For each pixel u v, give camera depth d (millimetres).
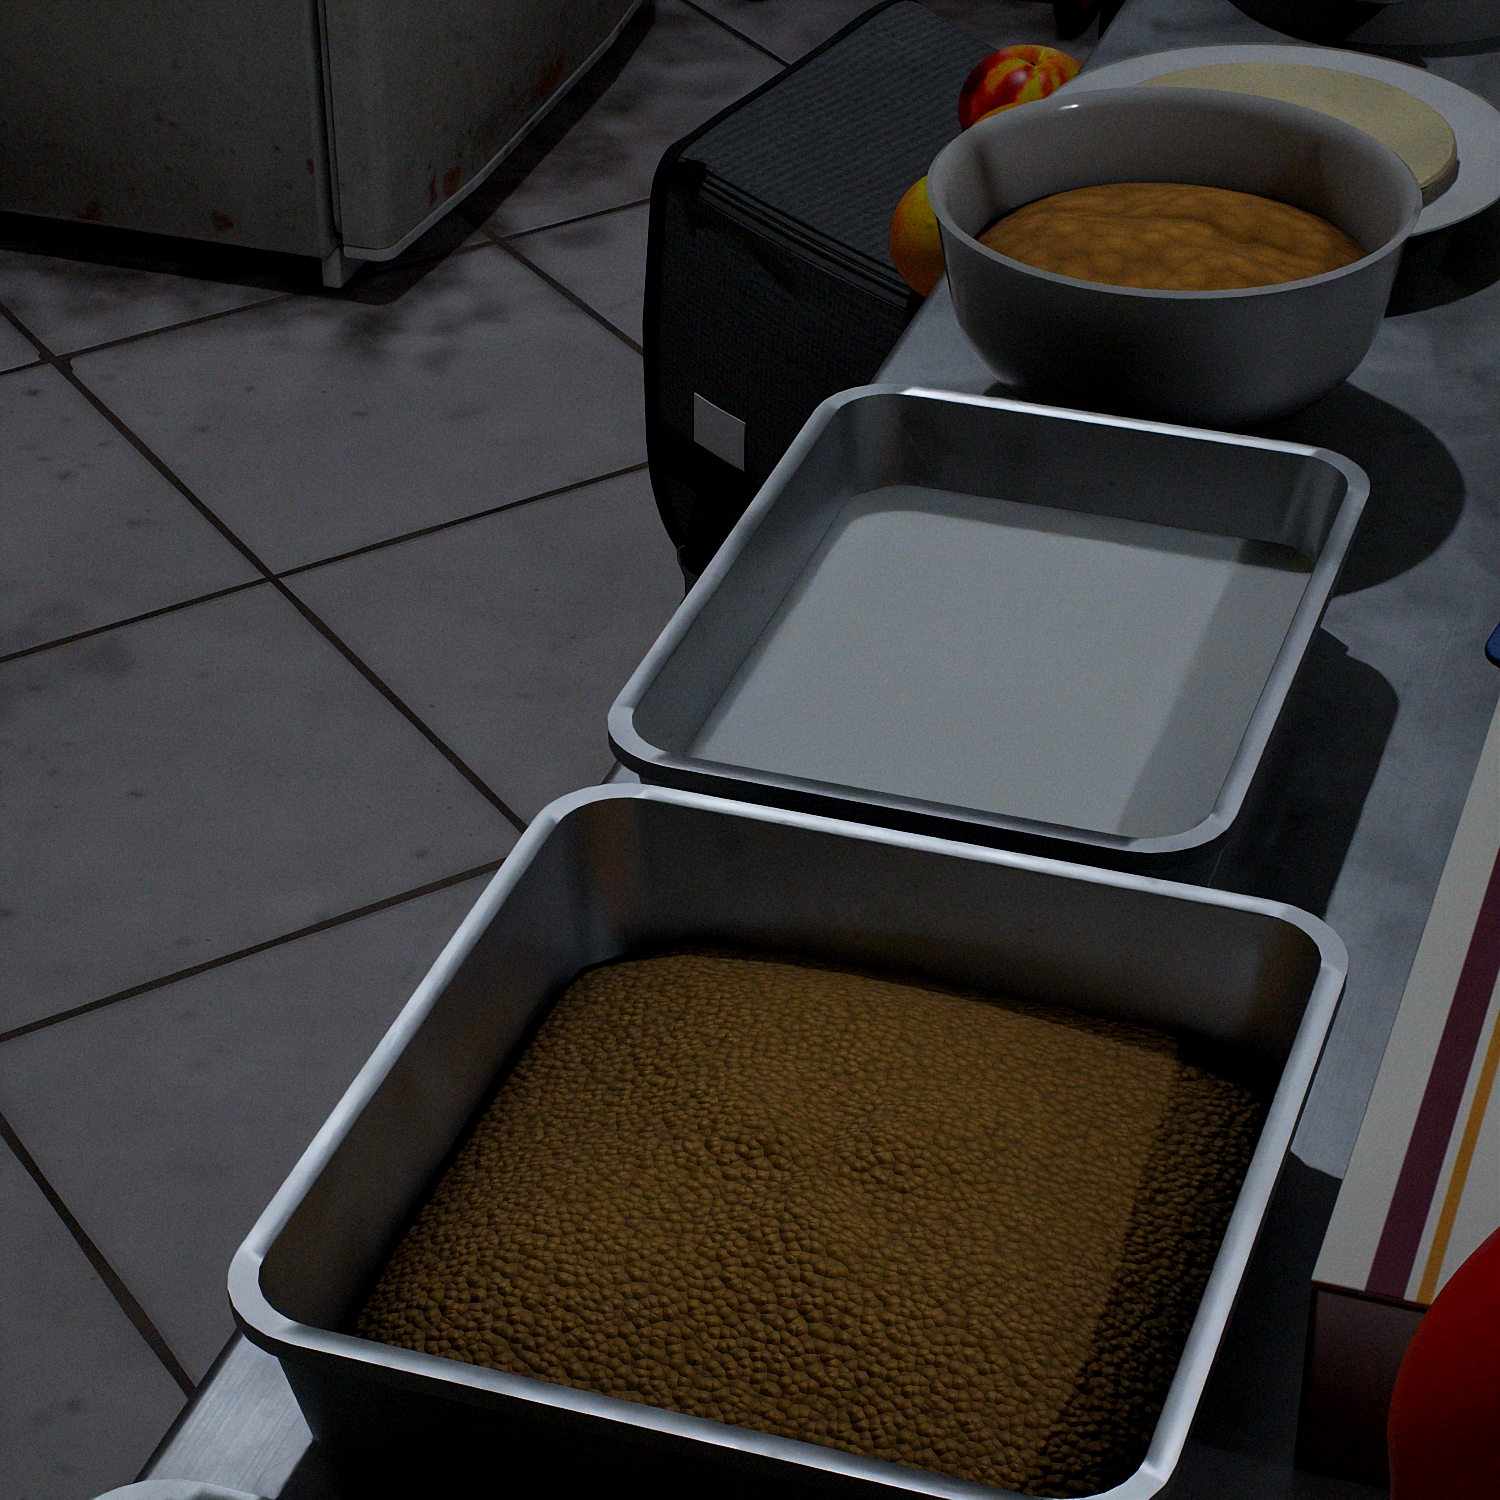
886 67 2016
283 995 2164
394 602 2531
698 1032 692
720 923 731
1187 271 898
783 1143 655
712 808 722
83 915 2232
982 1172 653
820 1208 641
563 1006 712
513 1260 636
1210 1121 680
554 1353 622
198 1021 2144
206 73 2824
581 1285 630
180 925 2222
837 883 718
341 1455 620
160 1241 1984
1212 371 875
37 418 2755
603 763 2364
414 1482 618
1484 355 963
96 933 2216
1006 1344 618
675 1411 615
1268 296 862
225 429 2738
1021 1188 652
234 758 2372
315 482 2671
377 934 2213
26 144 2913
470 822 2310
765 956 722
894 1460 604
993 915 710
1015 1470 601
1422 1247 610
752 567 810
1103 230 915
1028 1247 637
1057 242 912
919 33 2031
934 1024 691
